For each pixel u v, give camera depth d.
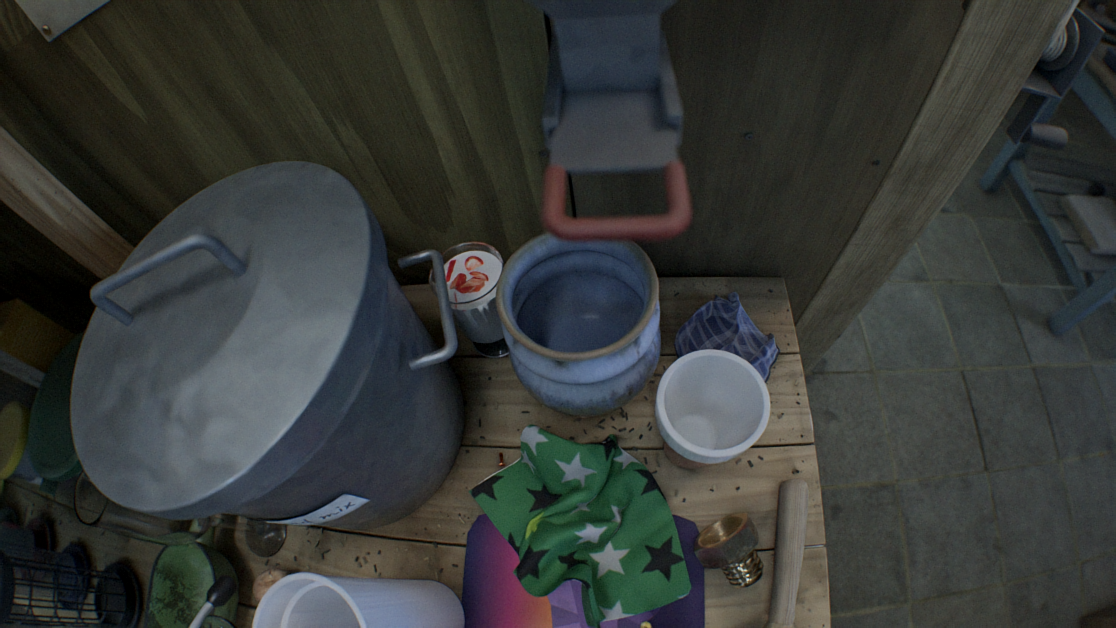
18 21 0.197
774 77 0.297
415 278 0.567
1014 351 1.245
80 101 0.286
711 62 0.293
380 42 0.285
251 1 0.243
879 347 1.328
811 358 0.723
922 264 1.448
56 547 0.462
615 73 0.182
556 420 0.456
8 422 0.403
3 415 0.409
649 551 0.375
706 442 0.416
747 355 0.431
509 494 0.413
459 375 0.491
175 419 0.205
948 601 0.953
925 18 0.228
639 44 0.169
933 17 0.226
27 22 0.201
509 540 0.402
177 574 0.383
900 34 0.244
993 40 0.224
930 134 0.314
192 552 0.396
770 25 0.260
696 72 0.302
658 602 0.360
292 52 0.285
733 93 0.315
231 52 0.277
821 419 1.253
